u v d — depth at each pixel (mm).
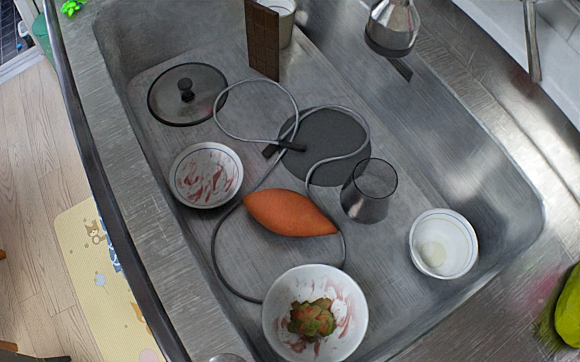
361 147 712
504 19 465
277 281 542
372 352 535
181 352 370
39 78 1634
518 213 513
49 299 1188
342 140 724
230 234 634
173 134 716
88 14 601
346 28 694
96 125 494
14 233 1288
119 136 487
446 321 394
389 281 605
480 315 396
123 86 743
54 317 1162
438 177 657
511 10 477
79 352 1116
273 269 611
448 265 605
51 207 1344
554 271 417
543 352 373
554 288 408
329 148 715
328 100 759
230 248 623
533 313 395
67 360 1081
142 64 764
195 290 404
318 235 603
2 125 1511
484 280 455
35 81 1626
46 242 1281
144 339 1143
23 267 1232
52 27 581
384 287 601
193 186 664
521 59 447
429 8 562
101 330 1146
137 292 394
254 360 381
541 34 459
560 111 433
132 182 458
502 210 544
